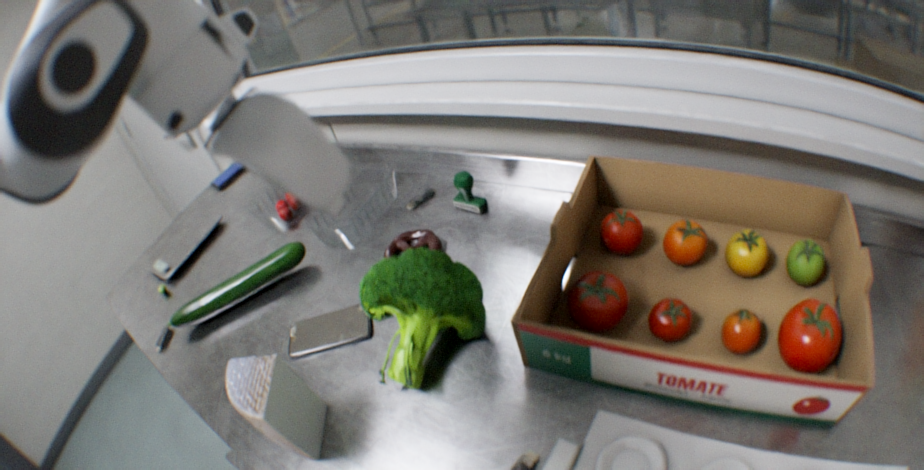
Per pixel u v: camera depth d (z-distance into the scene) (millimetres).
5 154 138
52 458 1399
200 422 1582
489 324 567
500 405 477
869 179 420
